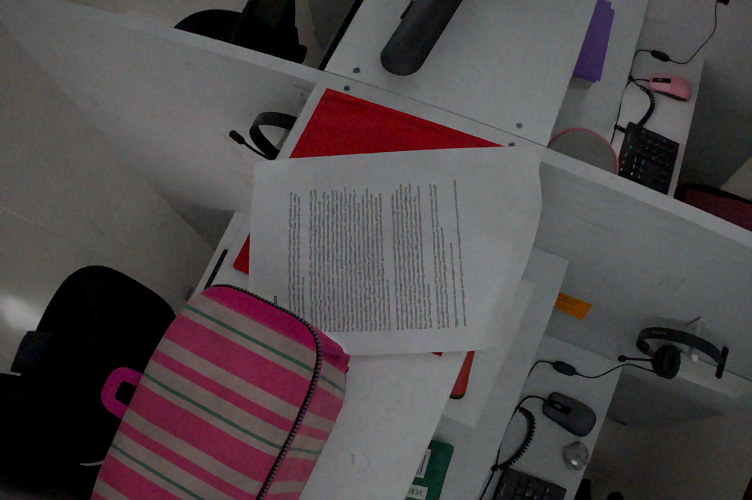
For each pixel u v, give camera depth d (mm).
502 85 676
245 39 1417
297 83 737
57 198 2348
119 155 2376
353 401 590
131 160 1437
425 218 636
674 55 1479
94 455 1517
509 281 630
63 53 951
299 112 759
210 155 1144
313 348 444
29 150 2432
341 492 566
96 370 1633
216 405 427
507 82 677
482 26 702
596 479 1883
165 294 2188
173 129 1091
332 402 519
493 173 644
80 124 2441
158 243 2249
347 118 678
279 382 428
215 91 857
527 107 666
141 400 432
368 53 702
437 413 580
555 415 1230
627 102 1448
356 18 719
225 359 433
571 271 921
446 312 606
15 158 2428
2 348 2182
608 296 948
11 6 844
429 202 641
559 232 813
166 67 845
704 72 1517
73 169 2380
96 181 2352
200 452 420
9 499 1210
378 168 656
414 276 619
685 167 1960
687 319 887
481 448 817
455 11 698
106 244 2267
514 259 627
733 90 1518
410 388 589
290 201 654
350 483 568
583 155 917
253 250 641
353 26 716
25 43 976
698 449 1874
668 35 1463
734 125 1644
